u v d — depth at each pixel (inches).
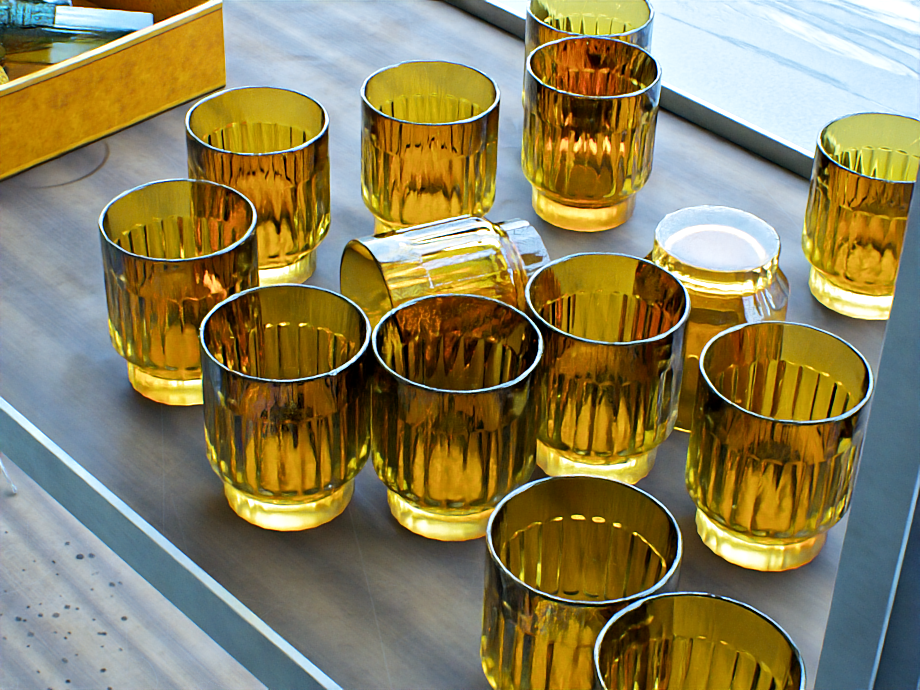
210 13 50.11
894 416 19.81
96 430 39.11
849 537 21.05
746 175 48.67
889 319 19.33
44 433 38.97
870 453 20.29
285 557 36.06
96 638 67.07
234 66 52.88
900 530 20.40
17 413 38.48
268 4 56.28
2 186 47.12
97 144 49.01
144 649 66.70
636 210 47.05
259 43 54.11
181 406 39.87
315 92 51.73
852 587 21.34
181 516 36.95
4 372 40.68
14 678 65.32
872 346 42.46
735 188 48.10
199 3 50.62
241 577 35.56
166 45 49.33
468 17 55.93
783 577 36.00
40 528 71.85
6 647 66.55
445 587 35.50
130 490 37.55
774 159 49.28
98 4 54.18
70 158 48.37
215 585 34.44
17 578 69.51
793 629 34.83
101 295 43.23
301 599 35.11
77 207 46.39
